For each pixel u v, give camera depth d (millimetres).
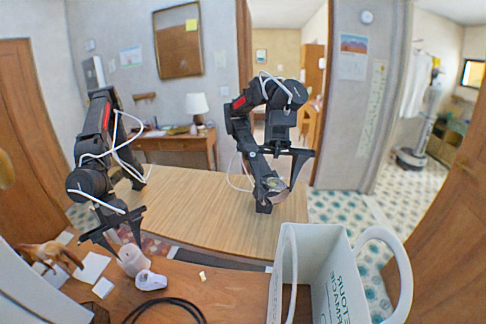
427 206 1482
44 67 1228
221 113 1713
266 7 3063
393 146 2682
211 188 700
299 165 340
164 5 1248
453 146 2130
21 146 360
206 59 1475
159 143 1603
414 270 676
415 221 1346
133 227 354
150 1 1231
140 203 620
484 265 276
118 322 272
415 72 1251
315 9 2940
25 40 939
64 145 1648
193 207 603
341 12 1099
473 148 416
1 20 594
